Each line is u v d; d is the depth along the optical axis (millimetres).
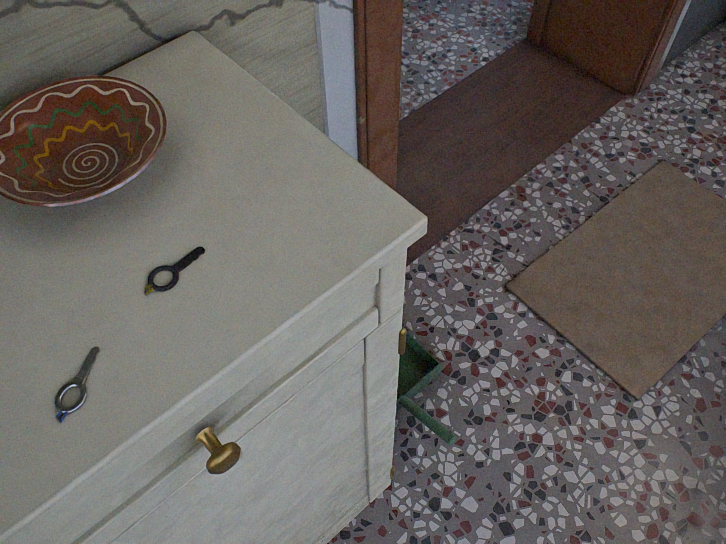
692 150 1780
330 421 764
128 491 526
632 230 1614
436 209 1675
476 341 1457
